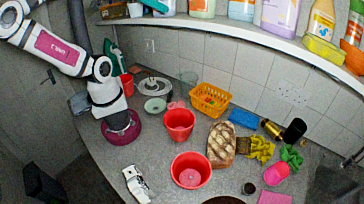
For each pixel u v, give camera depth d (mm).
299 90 392
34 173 497
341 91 264
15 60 408
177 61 744
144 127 540
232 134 397
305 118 421
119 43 1076
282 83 431
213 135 401
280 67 417
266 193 298
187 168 397
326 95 320
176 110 498
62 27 655
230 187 344
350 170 222
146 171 391
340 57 125
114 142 445
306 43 175
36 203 370
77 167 1096
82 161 1173
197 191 341
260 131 510
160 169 400
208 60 615
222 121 451
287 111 472
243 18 329
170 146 473
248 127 523
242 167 395
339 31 196
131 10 404
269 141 425
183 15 387
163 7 260
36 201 390
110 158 415
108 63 342
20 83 502
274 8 196
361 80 103
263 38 207
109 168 383
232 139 379
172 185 357
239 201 272
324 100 333
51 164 869
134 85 781
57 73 765
